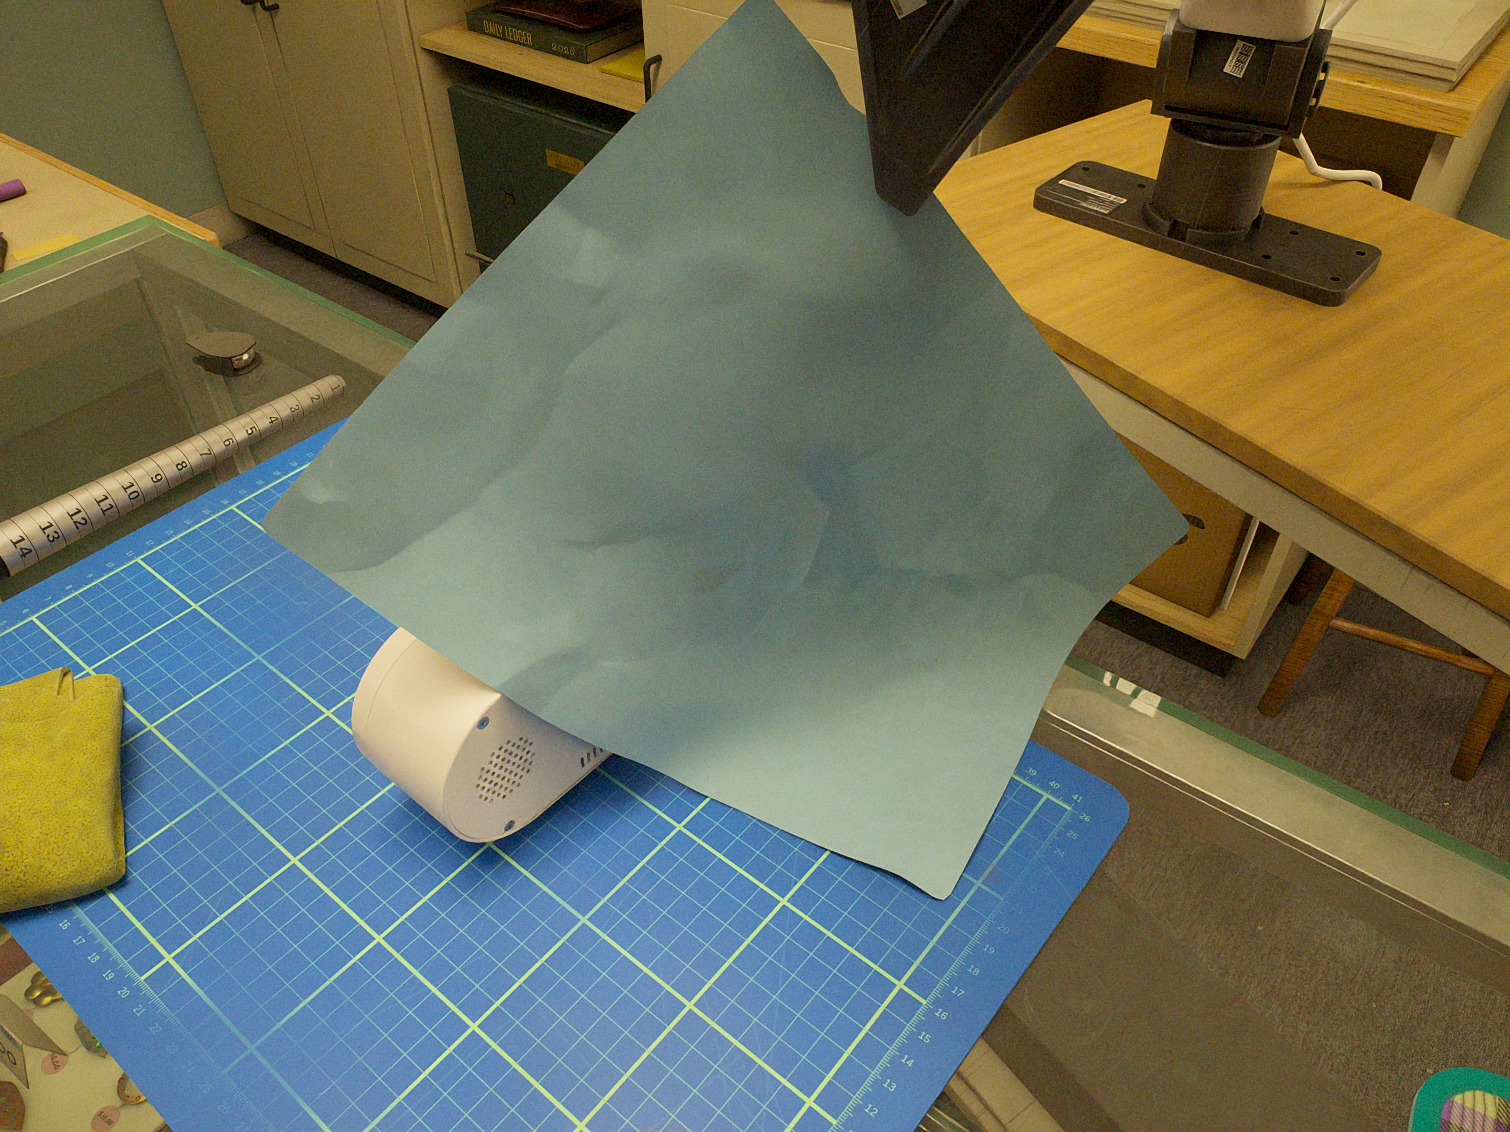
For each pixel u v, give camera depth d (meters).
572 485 0.367
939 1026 0.380
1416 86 1.165
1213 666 1.781
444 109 2.166
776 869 0.424
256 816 0.442
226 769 0.458
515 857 0.428
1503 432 0.566
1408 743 1.688
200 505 0.579
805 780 0.452
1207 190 0.670
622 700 0.411
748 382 0.356
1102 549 0.480
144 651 0.506
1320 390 0.593
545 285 0.334
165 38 2.530
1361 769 1.654
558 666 0.392
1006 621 0.484
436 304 2.548
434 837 0.435
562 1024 0.381
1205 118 0.657
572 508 0.371
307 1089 0.366
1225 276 0.680
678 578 0.398
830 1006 0.386
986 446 0.413
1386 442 0.560
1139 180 0.754
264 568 0.545
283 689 0.489
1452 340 0.628
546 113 2.003
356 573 0.361
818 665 0.459
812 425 0.370
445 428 0.350
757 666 0.445
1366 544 0.535
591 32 1.980
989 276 0.351
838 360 0.356
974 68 0.294
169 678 0.494
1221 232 0.681
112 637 0.512
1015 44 0.289
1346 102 1.186
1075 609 0.493
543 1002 0.387
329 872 0.424
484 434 0.354
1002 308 0.364
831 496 0.397
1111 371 0.619
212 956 0.399
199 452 0.594
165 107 2.589
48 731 0.441
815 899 0.415
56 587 0.536
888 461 0.396
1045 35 0.275
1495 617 0.498
